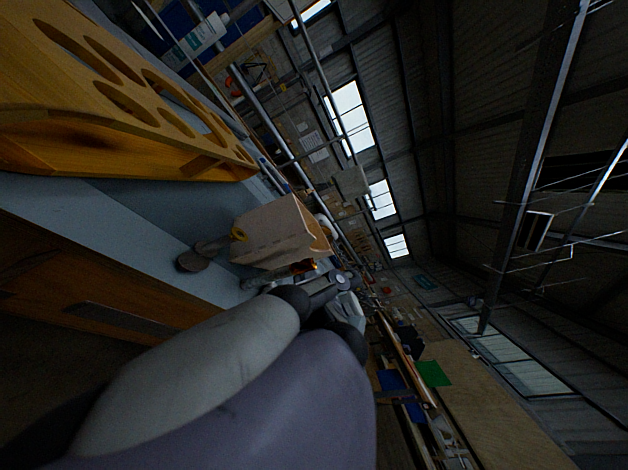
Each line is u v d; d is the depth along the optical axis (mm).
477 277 5728
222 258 187
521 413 1894
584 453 2531
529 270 4359
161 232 141
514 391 3231
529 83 2439
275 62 3196
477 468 2665
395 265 7873
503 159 3295
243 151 281
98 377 443
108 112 79
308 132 3985
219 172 283
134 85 110
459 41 2784
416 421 2254
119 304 307
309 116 3778
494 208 4110
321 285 60
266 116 1461
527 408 2991
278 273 173
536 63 1008
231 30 2920
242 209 301
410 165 4775
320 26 3040
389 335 1565
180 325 378
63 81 69
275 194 611
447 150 4044
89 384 425
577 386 3068
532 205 3397
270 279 176
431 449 2996
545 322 4009
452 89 3259
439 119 3838
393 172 4893
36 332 403
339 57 3307
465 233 5479
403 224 5989
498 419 1920
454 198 4906
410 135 4246
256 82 3372
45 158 95
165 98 283
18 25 65
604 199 2555
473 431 1916
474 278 5740
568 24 848
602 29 1801
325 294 56
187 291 132
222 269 178
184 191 194
